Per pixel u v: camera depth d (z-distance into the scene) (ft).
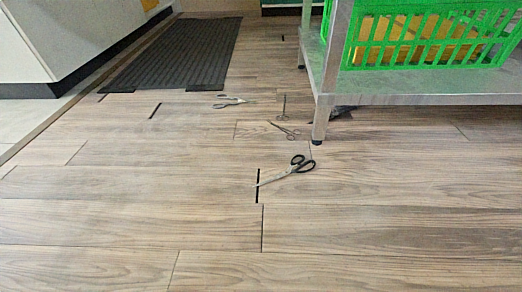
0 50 2.928
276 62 4.201
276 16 6.635
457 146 2.420
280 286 1.508
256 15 6.800
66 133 2.820
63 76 3.297
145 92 3.527
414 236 1.724
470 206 1.893
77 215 1.956
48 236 1.824
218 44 4.969
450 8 1.956
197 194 2.077
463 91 1.989
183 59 4.405
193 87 3.548
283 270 1.580
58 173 2.328
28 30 2.821
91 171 2.333
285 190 2.075
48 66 3.076
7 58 2.999
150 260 1.658
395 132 2.623
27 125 2.973
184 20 6.580
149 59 4.465
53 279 1.586
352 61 2.461
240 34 5.498
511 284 1.472
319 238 1.737
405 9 1.970
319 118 2.245
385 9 1.974
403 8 1.965
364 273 1.548
